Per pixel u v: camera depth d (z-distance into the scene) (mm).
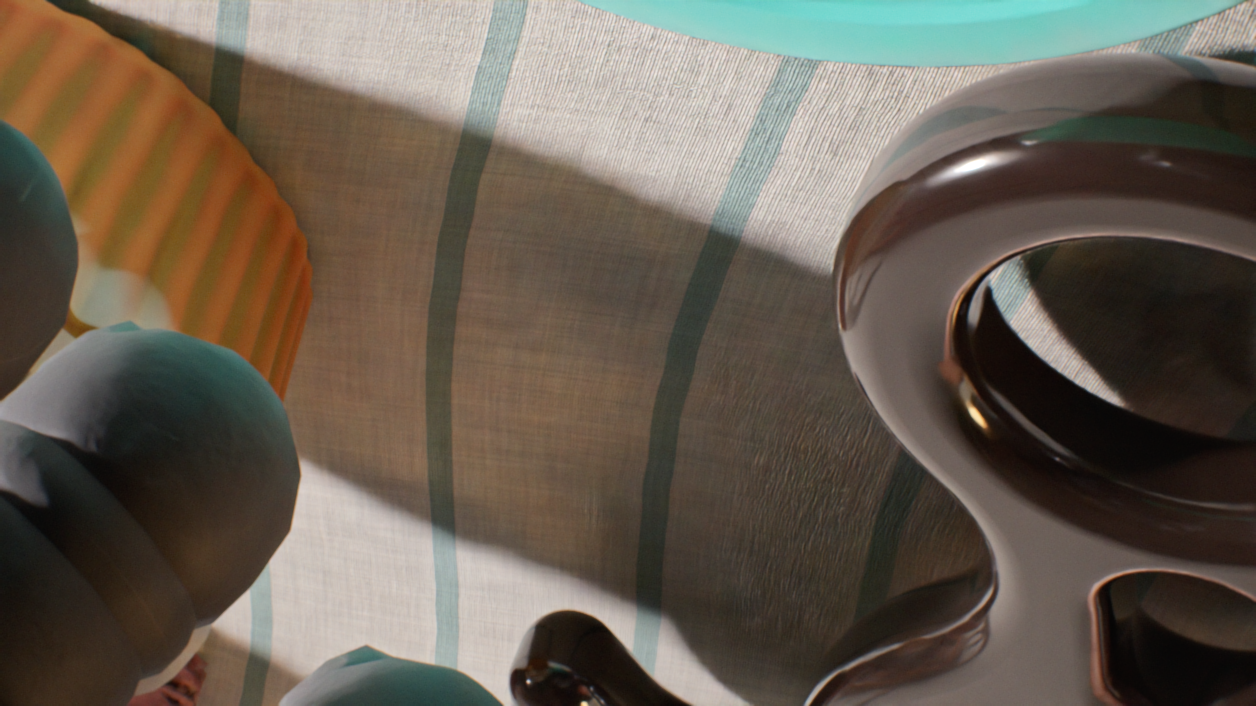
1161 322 234
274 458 115
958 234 208
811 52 185
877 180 213
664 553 291
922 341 220
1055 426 231
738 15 185
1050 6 175
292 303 263
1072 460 231
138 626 111
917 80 221
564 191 248
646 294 256
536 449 283
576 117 239
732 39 187
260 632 338
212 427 113
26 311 101
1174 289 230
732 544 285
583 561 298
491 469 289
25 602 109
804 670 301
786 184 236
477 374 276
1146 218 200
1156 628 259
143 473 111
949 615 257
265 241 256
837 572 283
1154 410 244
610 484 284
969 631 253
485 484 292
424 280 266
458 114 244
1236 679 256
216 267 249
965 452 229
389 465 296
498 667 324
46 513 110
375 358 280
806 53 185
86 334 120
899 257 212
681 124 235
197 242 247
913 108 223
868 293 217
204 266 247
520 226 254
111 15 249
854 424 261
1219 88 197
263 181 256
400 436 290
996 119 203
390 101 246
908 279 214
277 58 246
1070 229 203
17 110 240
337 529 311
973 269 211
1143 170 197
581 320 263
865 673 266
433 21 235
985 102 205
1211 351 235
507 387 276
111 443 111
